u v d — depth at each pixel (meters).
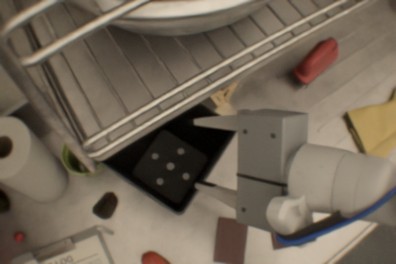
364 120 0.847
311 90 0.890
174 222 0.774
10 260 0.724
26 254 0.730
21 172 0.577
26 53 0.593
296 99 0.880
